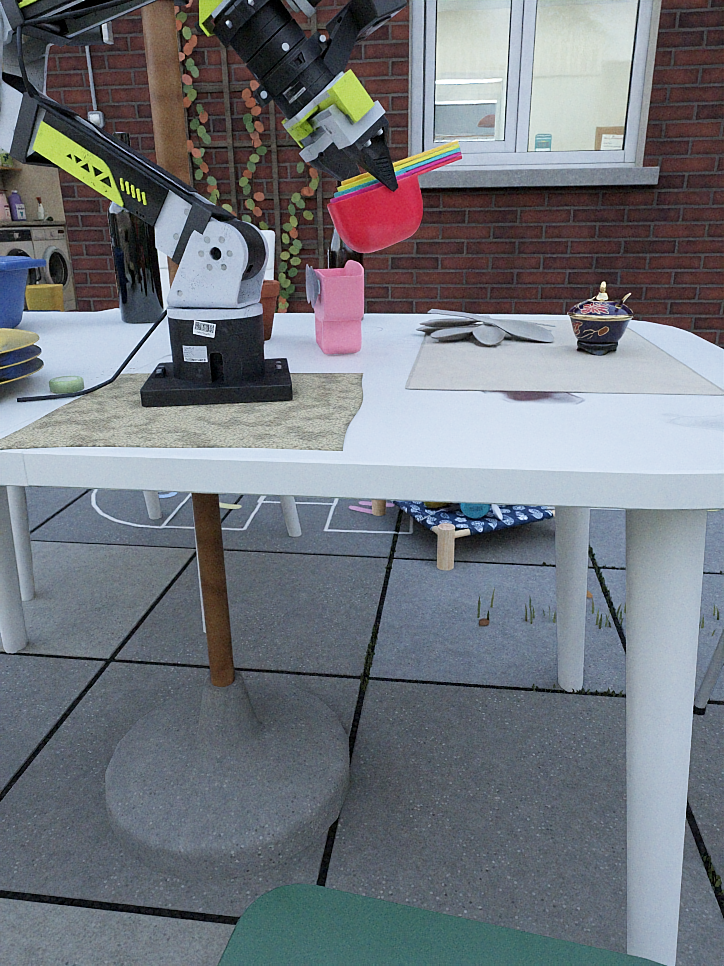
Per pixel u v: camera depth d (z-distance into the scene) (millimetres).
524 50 3030
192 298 673
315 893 483
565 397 686
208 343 673
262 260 697
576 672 1378
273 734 1157
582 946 446
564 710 1342
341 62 634
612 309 857
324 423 602
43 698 1391
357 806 1128
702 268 3111
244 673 1462
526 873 1009
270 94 623
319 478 519
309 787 1081
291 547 2021
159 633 1606
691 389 709
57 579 1853
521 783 1170
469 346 957
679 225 3063
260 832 1009
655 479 487
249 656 1518
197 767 1091
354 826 1090
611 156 3128
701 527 611
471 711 1342
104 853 1048
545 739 1268
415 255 3244
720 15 2785
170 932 931
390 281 3299
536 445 543
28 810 1126
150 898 978
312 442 551
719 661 1276
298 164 3141
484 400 678
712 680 1294
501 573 1863
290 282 3359
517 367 820
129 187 651
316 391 715
